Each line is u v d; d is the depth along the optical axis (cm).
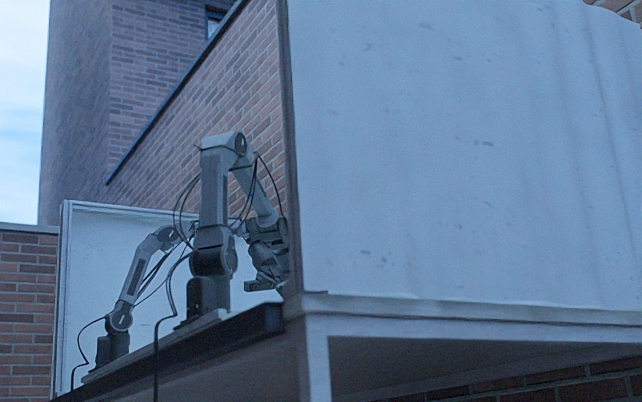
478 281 116.9
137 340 251.5
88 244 252.8
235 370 160.1
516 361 182.7
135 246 261.1
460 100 127.9
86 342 242.2
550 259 125.6
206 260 145.3
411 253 111.2
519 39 141.0
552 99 140.4
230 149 156.2
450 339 113.9
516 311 120.9
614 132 149.2
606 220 138.0
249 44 397.7
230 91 415.3
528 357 175.8
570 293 127.2
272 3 376.2
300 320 102.5
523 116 133.7
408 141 119.2
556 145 137.0
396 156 114.7
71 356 239.6
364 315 106.4
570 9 152.9
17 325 442.1
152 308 257.9
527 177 128.7
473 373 195.2
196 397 217.5
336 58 114.8
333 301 103.1
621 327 134.9
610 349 159.7
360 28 119.7
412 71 123.9
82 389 187.0
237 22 416.6
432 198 116.9
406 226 111.7
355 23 119.7
